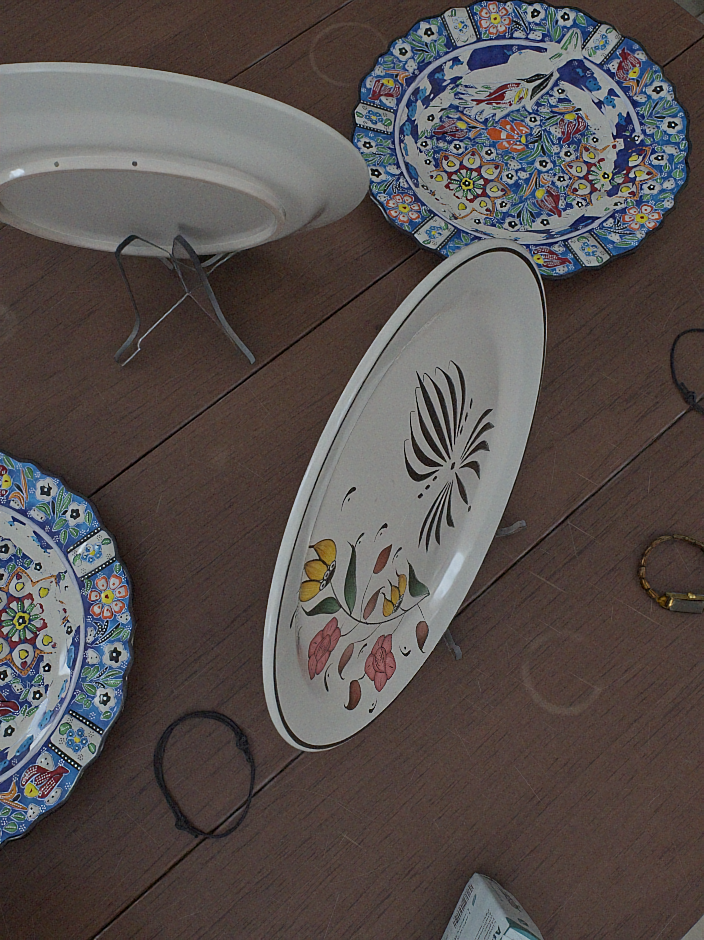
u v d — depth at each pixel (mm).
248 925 402
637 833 415
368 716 372
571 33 553
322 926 402
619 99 543
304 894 406
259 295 515
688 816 418
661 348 503
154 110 296
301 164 351
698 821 417
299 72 572
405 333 256
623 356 501
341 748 428
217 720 431
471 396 363
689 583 456
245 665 442
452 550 428
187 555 462
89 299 514
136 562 460
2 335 506
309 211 402
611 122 545
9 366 499
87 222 416
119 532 466
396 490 325
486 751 428
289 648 270
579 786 422
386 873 409
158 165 325
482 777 424
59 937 400
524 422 426
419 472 340
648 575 458
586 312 511
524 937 316
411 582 387
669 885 407
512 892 406
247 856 412
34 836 415
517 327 365
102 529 438
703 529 466
